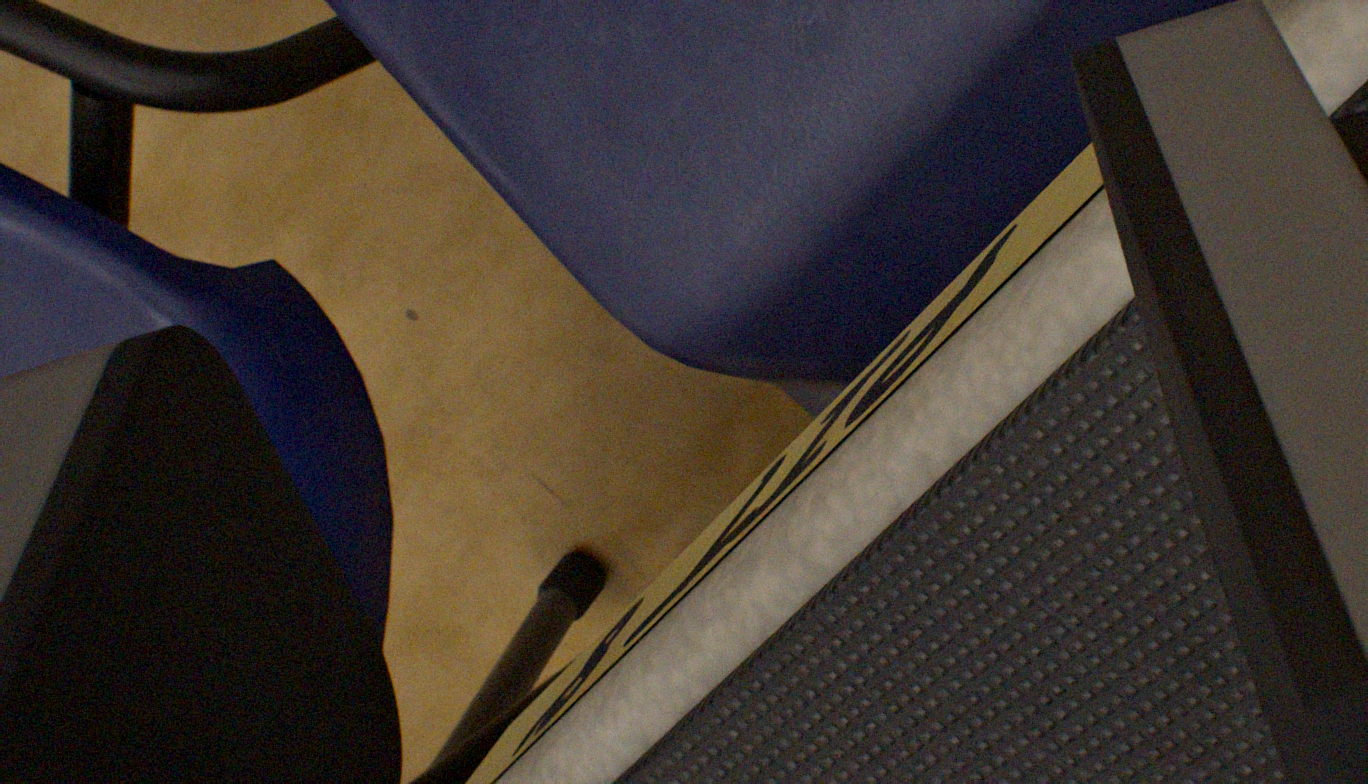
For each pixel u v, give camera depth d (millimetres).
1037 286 196
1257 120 66
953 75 508
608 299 569
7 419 75
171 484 74
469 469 1285
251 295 643
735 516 254
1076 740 210
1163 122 68
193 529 75
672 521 1247
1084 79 72
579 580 1265
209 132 1226
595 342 1201
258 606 79
